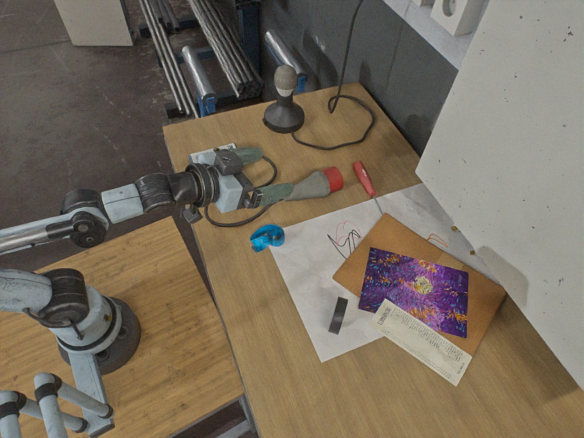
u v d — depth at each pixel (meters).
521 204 0.542
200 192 0.596
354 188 0.945
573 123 0.441
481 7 0.723
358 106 1.120
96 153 2.036
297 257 0.832
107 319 0.741
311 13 1.394
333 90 1.160
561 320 0.535
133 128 2.150
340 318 0.690
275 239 0.856
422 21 0.884
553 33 0.432
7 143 2.065
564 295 0.518
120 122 2.176
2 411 0.444
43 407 0.448
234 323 0.746
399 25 0.963
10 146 2.052
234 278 0.801
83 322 0.689
